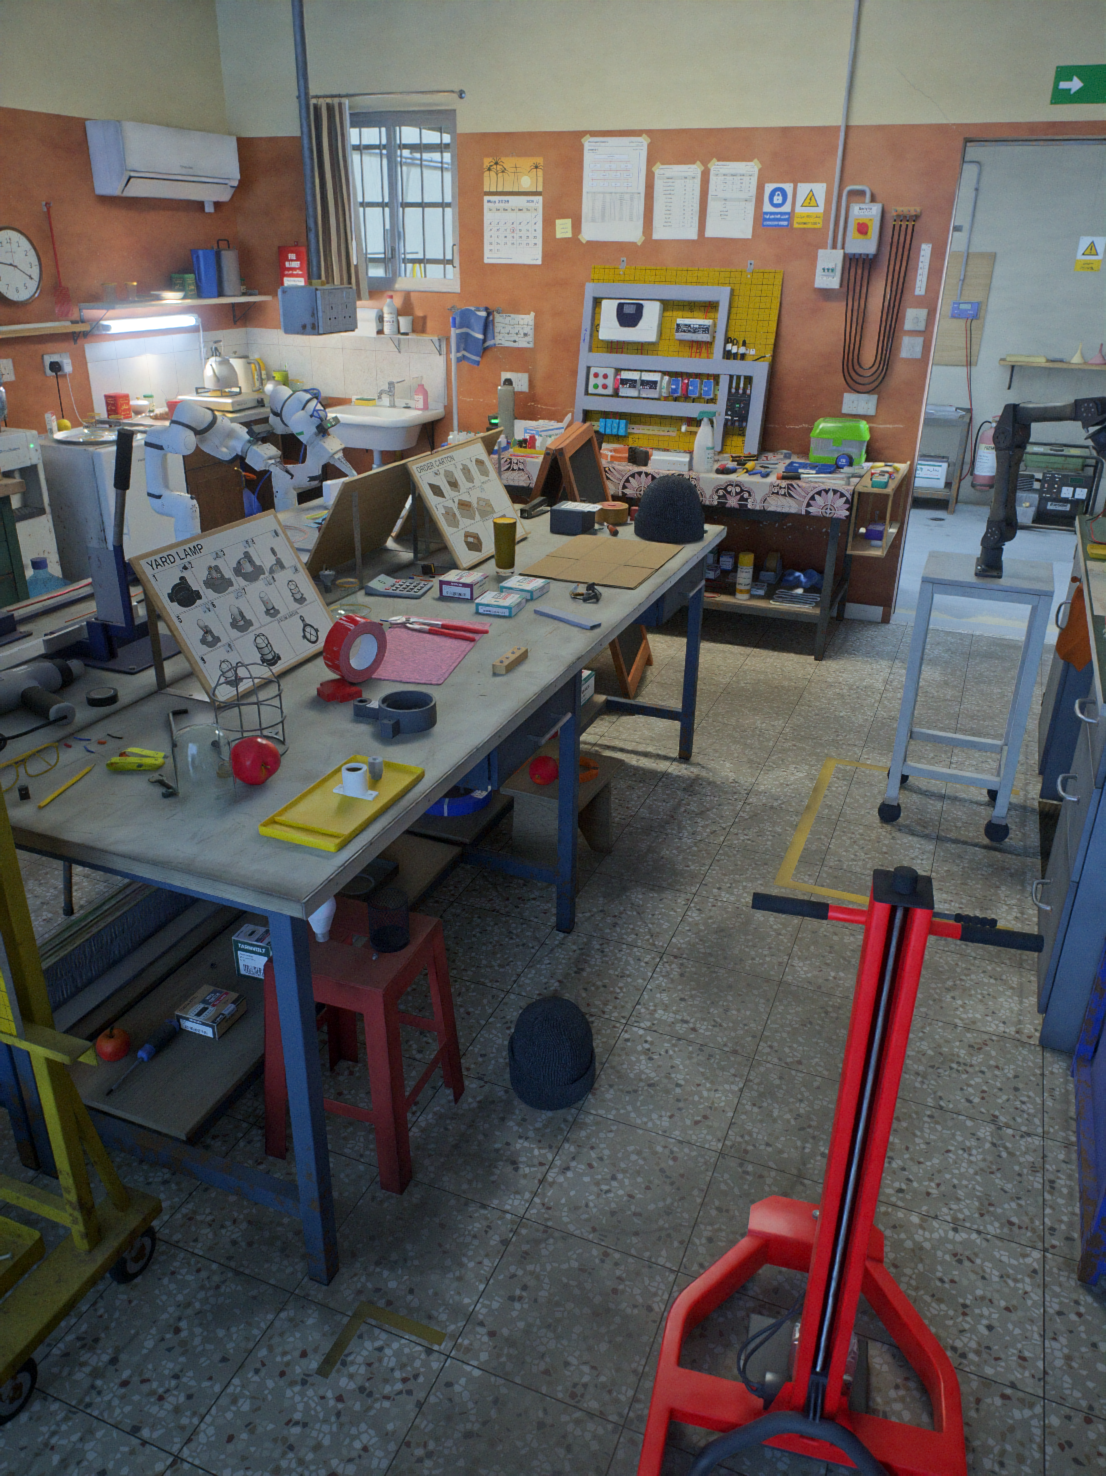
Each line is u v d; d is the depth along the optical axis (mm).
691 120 4725
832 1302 1479
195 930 2510
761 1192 2088
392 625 2568
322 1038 2469
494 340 5372
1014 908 2997
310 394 3599
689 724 3763
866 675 4602
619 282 5076
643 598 2792
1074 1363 1777
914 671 3212
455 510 3038
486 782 2212
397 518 3178
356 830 1659
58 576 4575
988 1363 1775
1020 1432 1672
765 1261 1911
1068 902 2334
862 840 3327
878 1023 1282
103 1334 1798
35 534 4427
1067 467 6833
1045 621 3023
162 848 1621
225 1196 2059
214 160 5215
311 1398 1704
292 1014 1642
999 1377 1753
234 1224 2002
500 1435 1656
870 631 5126
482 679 2262
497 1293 1879
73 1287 1700
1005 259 7047
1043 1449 1649
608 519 3490
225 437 3499
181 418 3344
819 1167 2146
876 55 4382
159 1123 1964
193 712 2083
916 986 1222
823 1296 1451
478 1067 2390
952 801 3569
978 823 3436
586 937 2842
